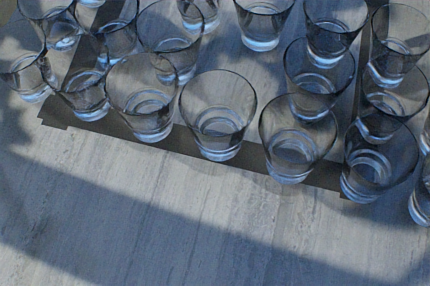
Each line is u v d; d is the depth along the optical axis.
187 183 0.603
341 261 0.556
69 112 0.651
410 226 0.572
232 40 0.701
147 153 0.622
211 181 0.604
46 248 0.567
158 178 0.607
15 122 0.647
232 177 0.606
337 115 0.643
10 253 0.564
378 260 0.555
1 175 0.611
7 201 0.595
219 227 0.578
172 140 0.630
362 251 0.560
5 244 0.569
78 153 0.624
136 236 0.574
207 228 0.577
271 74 0.673
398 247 0.561
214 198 0.594
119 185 0.603
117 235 0.575
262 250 0.564
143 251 0.566
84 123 0.643
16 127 0.643
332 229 0.574
